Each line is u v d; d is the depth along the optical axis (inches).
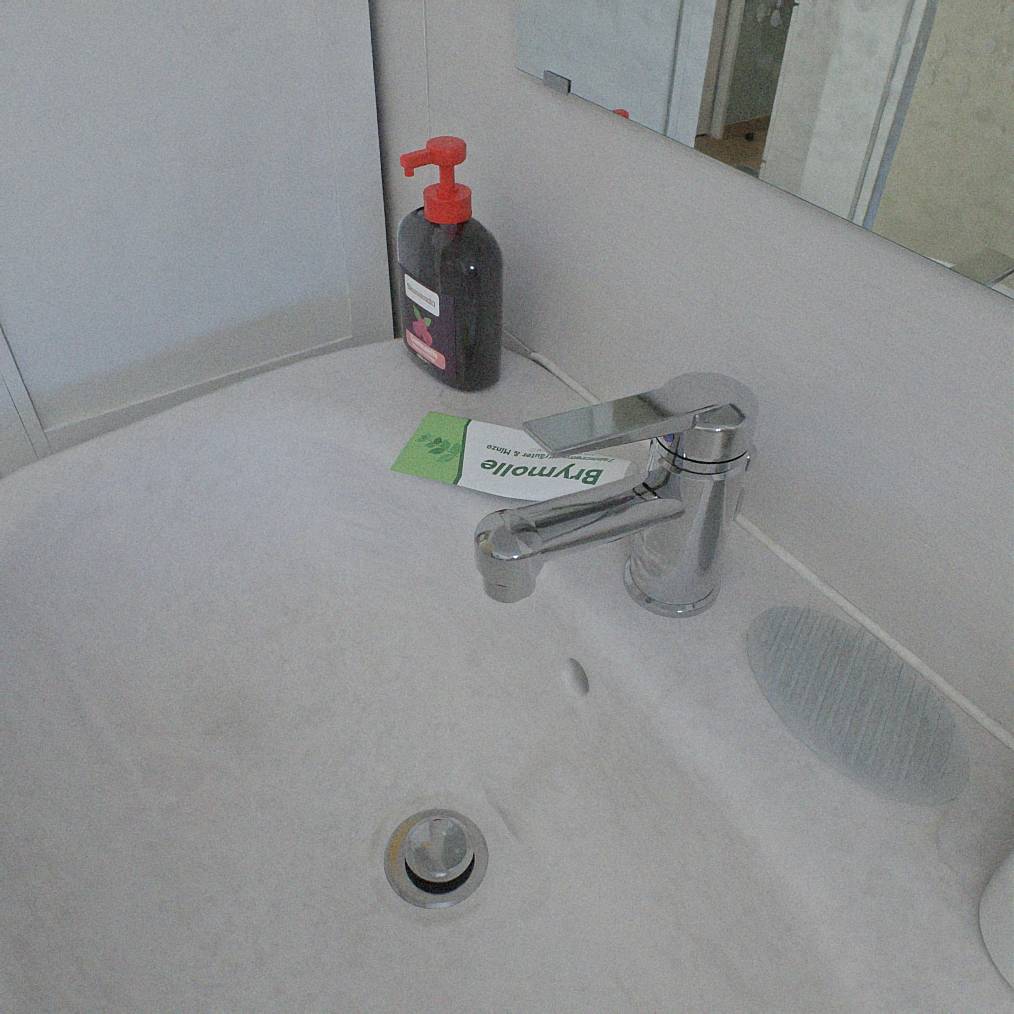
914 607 16.78
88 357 27.34
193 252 27.27
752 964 15.02
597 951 17.77
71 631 20.79
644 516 15.59
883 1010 12.55
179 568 22.94
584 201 20.97
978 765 15.46
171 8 23.01
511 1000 17.42
